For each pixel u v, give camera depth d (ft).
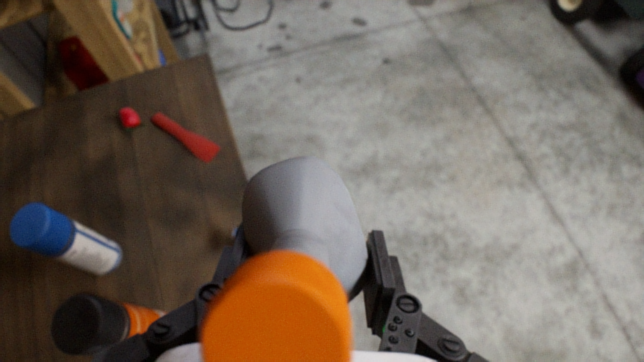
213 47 6.753
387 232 5.188
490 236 5.157
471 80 6.425
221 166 2.249
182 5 5.866
